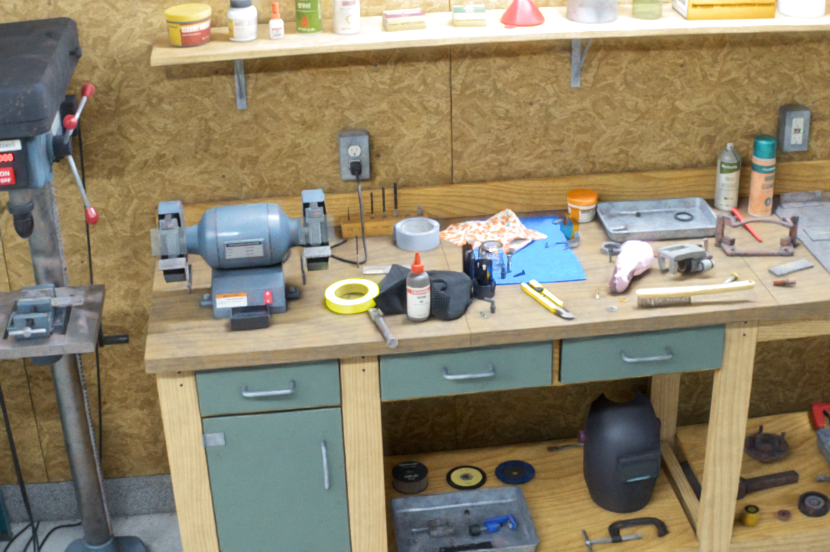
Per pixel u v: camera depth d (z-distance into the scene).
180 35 2.964
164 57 2.917
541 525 3.403
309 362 2.888
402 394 2.957
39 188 2.945
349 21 3.011
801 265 3.105
